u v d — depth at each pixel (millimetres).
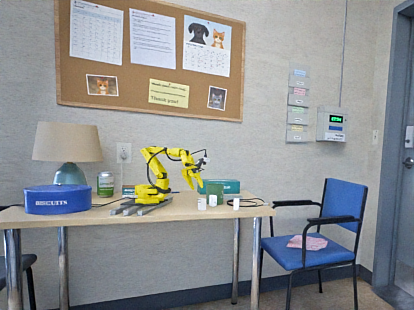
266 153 2048
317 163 2237
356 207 1775
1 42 1400
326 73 2186
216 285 1992
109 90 1594
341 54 2224
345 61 2246
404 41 2173
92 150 1414
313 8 2082
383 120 2263
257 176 2038
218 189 1455
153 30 1653
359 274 2527
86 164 1600
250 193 1865
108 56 1575
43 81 1483
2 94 1421
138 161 1708
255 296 1471
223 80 1850
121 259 1726
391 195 2286
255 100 1972
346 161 2353
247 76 1931
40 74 1475
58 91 1501
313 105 2168
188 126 1806
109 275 1707
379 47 2316
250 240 2068
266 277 2155
